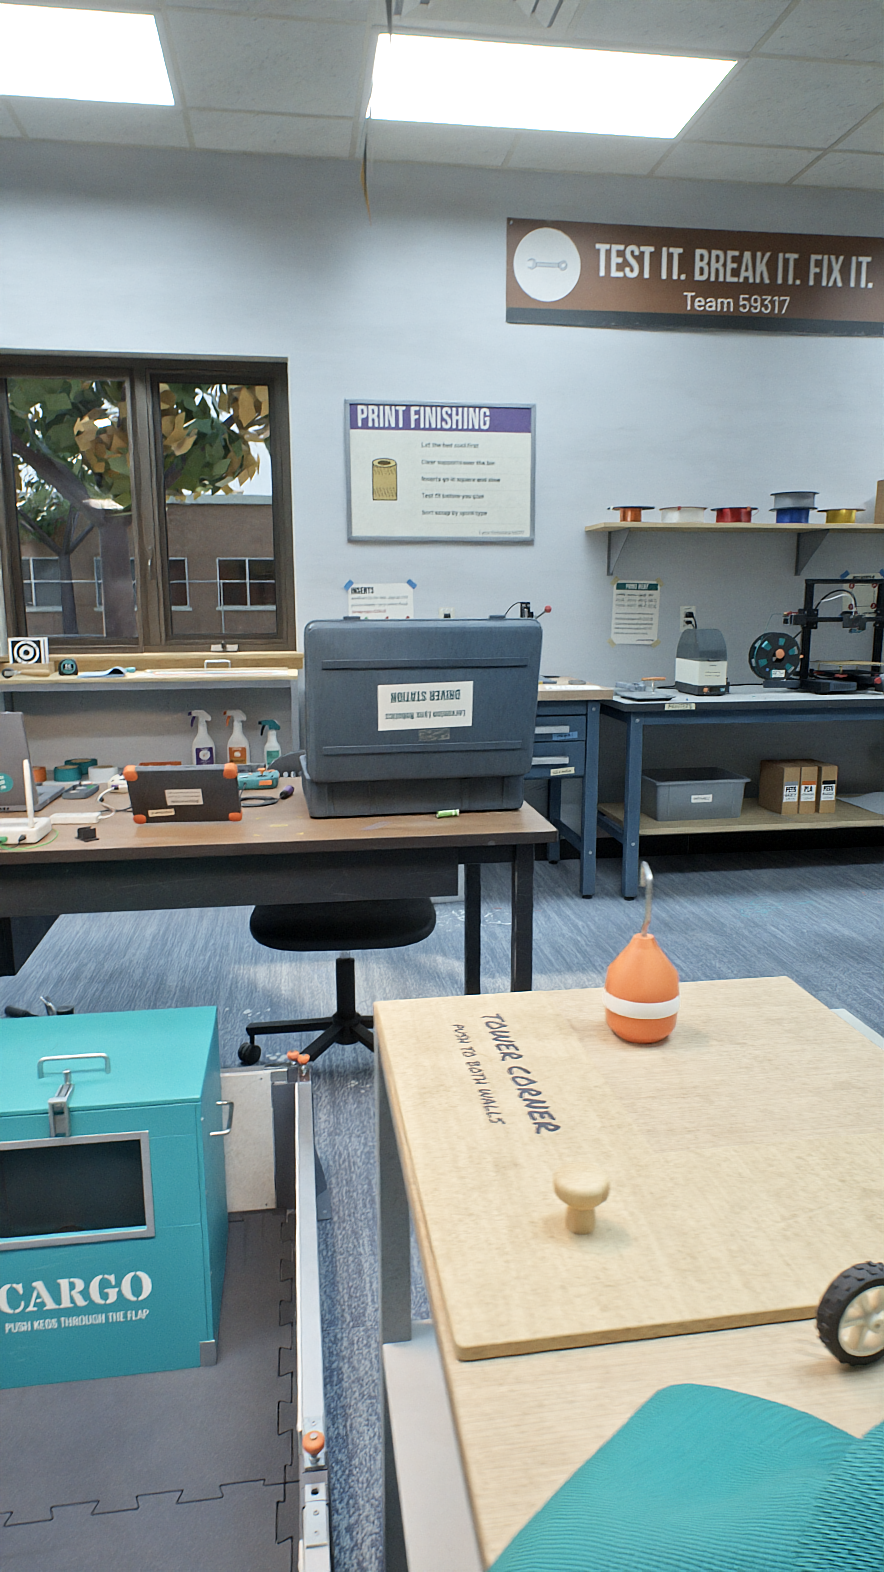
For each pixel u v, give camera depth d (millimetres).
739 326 4235
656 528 4167
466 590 4295
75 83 3310
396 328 4052
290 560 4264
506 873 4372
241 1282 1749
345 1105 2378
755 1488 342
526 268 4077
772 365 4306
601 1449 363
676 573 4418
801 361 4322
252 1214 1942
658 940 3512
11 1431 1437
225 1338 1616
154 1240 1504
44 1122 1444
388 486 4159
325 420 4078
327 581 4202
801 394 4349
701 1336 514
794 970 3226
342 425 4092
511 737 2044
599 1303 526
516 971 2062
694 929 3627
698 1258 561
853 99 3449
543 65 3209
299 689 4270
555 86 3341
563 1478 431
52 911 1887
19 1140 1443
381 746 1998
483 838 1955
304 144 3777
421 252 4011
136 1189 1837
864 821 4122
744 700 3859
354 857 1955
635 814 3902
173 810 2005
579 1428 457
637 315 4168
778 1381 484
